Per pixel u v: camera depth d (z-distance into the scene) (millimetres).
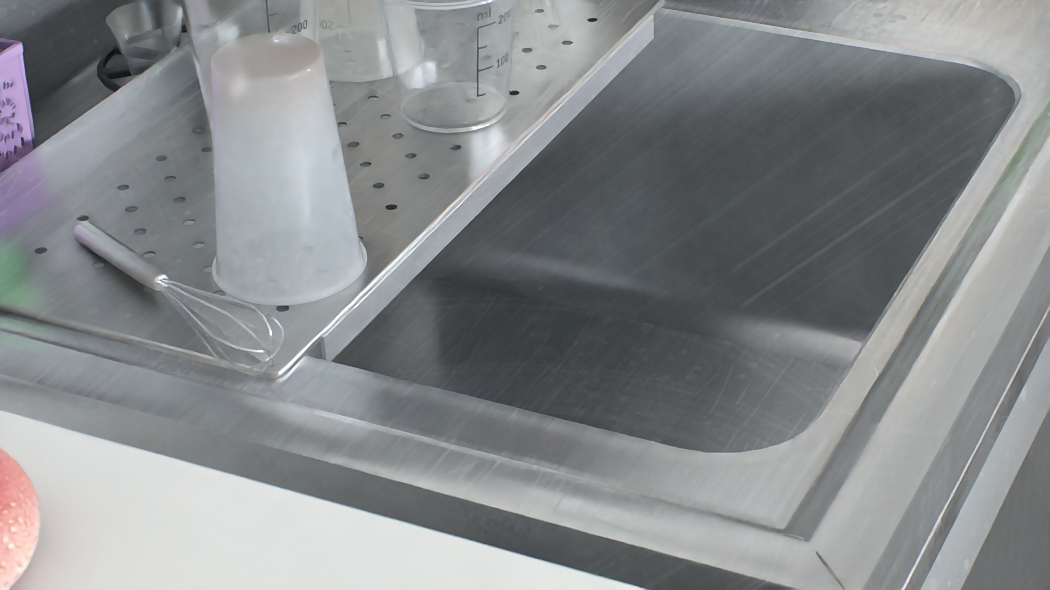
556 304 1443
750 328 1400
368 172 1150
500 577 606
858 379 971
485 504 885
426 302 1452
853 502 875
